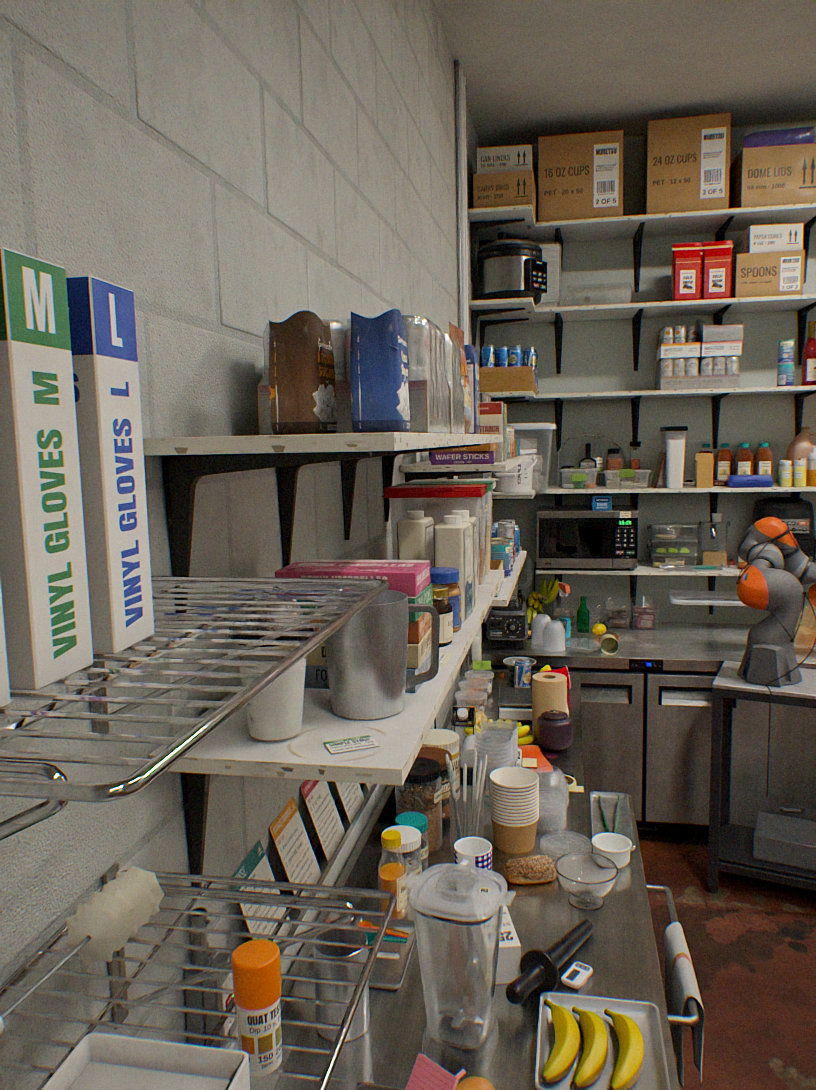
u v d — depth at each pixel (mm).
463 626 1555
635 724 3782
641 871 1847
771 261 3877
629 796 2232
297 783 1469
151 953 745
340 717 1058
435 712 1103
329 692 1164
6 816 712
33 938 748
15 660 450
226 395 1166
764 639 3266
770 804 3712
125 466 538
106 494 514
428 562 1236
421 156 2655
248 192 1242
